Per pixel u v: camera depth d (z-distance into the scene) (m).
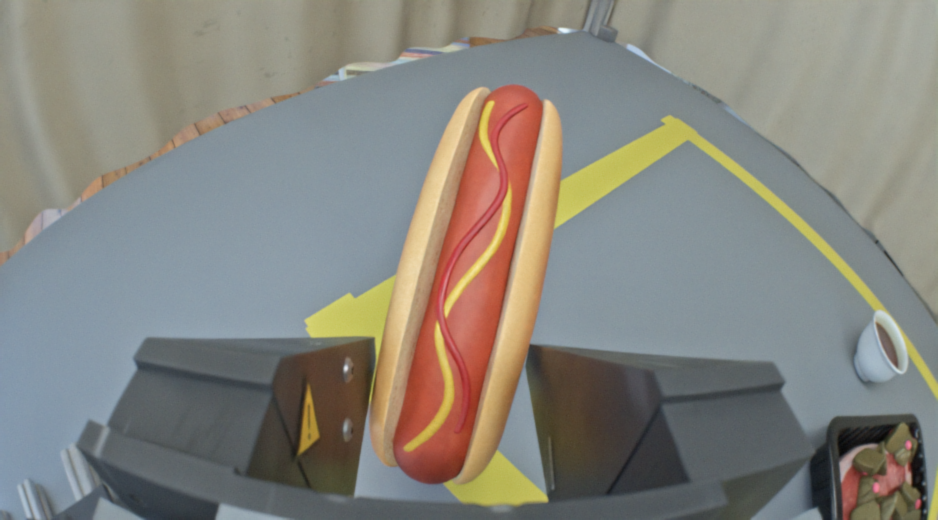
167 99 0.339
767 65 0.566
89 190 1.225
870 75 0.412
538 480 0.234
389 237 0.334
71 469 0.143
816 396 0.299
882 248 0.893
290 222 0.326
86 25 0.203
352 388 0.104
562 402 0.102
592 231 0.377
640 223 0.398
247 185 0.345
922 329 0.408
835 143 0.527
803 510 0.226
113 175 1.300
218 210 0.321
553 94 0.536
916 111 0.361
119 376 0.213
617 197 0.416
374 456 0.228
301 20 0.387
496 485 0.229
